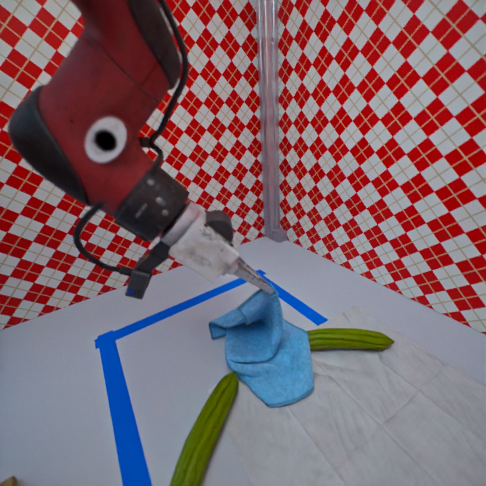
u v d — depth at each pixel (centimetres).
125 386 42.2
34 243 54.7
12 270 54.2
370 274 63.8
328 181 66.1
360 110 53.7
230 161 74.4
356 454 31.6
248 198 82.5
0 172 48.1
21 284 55.9
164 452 33.3
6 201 50.0
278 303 40.3
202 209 35.3
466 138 40.9
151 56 23.4
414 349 44.8
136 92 24.4
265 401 37.7
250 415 36.7
